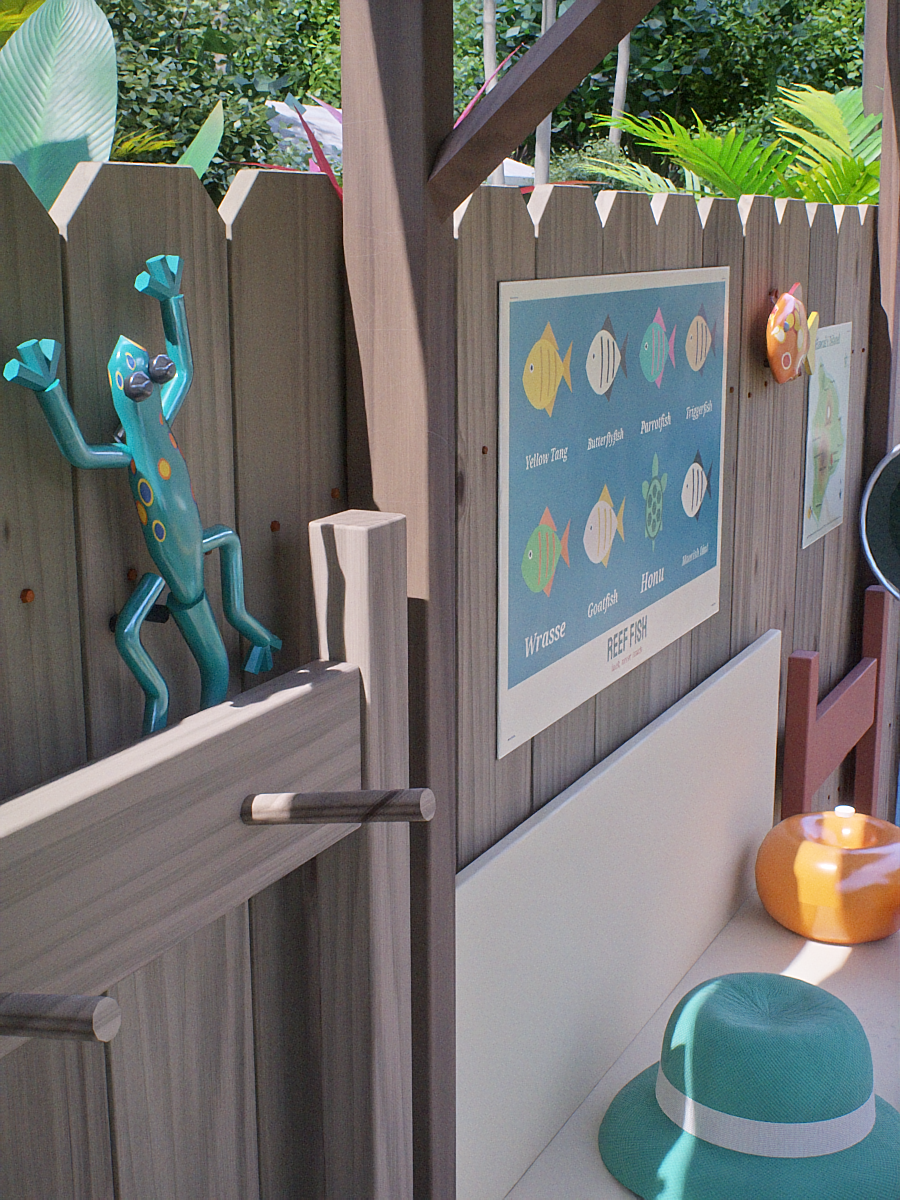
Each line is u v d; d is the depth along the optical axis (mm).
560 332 1316
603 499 1439
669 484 1595
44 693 798
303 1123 1071
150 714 836
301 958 1048
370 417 1011
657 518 1573
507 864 1254
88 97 3319
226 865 835
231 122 17578
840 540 2294
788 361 1813
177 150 17351
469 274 1167
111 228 806
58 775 750
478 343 1191
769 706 1913
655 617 1596
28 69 3364
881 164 2280
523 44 48481
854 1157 1285
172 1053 924
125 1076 885
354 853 972
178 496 810
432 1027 1085
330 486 1024
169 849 788
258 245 926
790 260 1930
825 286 2086
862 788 2433
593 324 1378
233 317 912
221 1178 984
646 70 43413
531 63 928
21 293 755
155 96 16524
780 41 42598
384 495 1017
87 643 822
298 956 1044
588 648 1441
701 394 1658
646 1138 1330
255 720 847
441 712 1051
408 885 1014
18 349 730
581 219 1341
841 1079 1280
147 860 773
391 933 1000
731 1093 1284
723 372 1718
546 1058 1371
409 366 991
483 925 1225
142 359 779
